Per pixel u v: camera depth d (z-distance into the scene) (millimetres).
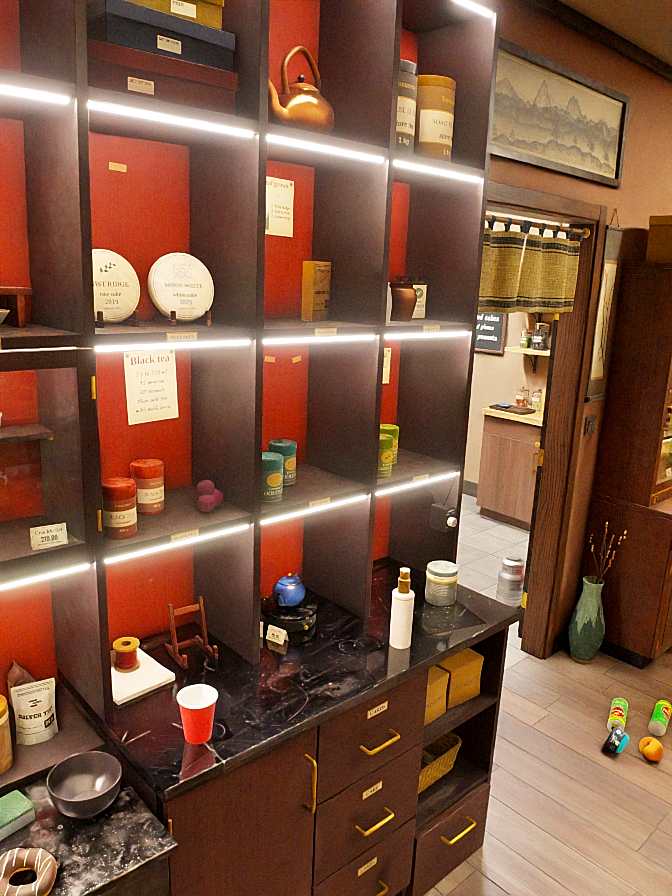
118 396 1580
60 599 1520
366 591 1891
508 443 4990
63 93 1115
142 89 1230
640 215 3100
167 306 1464
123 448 1615
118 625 1702
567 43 2475
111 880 1127
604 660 3347
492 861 2142
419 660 1714
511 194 2410
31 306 1410
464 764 2176
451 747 2175
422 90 1785
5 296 1339
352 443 1849
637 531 3171
